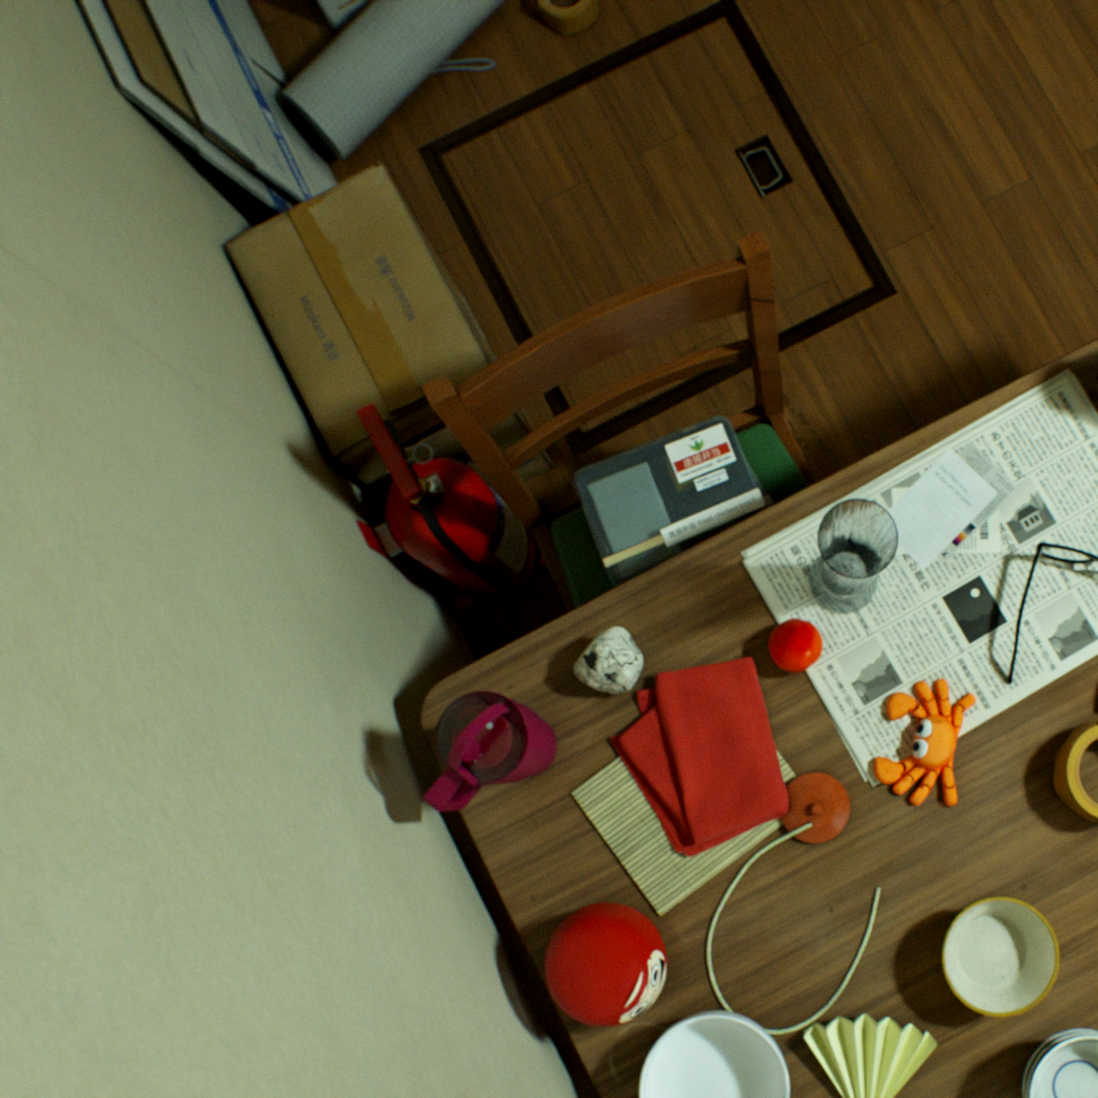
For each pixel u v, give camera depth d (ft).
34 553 2.259
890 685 4.052
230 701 2.835
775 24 6.774
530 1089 3.558
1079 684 4.059
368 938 2.932
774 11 6.781
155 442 3.202
